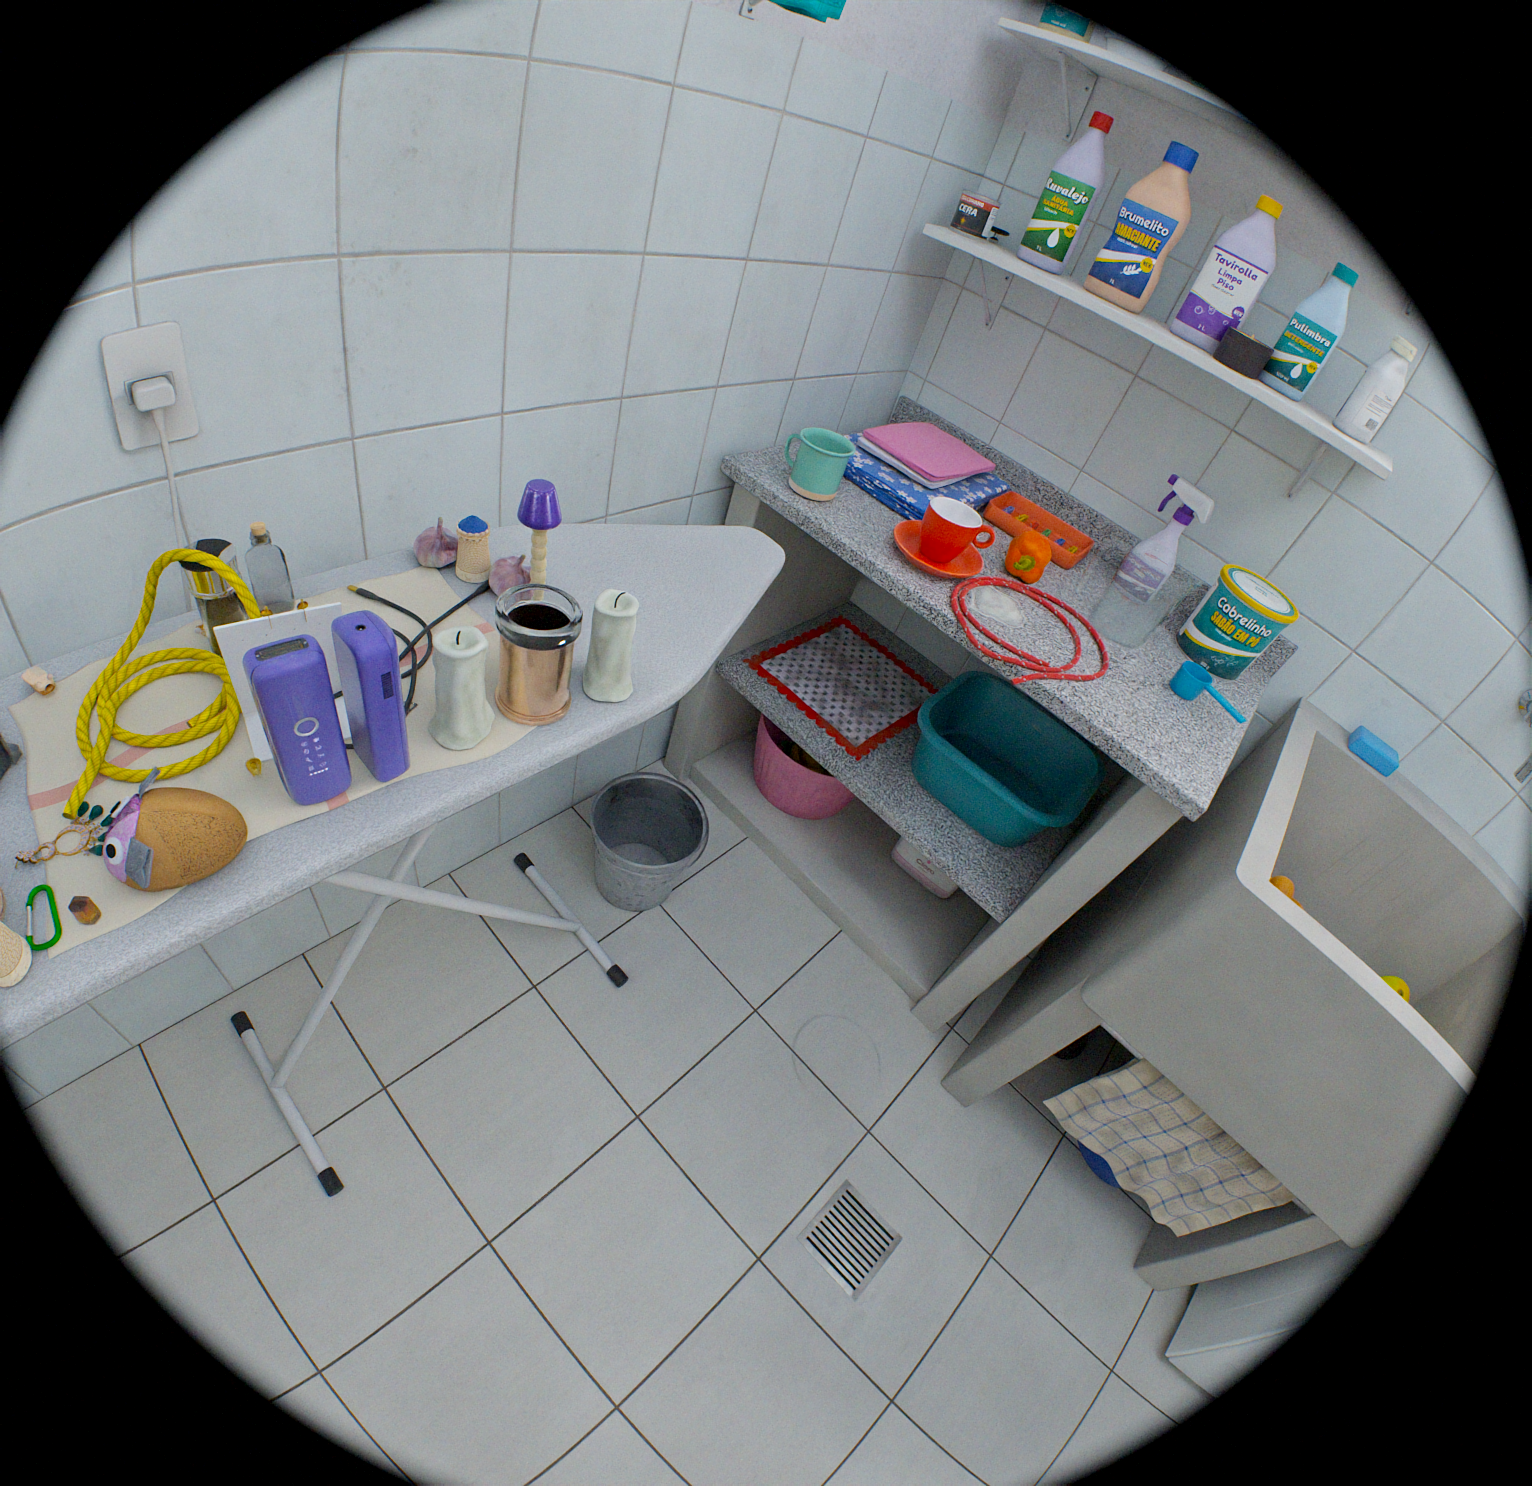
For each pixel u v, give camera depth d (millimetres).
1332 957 761
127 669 606
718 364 1097
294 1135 1100
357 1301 965
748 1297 1113
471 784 638
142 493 631
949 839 1360
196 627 669
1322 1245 927
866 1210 1254
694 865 1687
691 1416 971
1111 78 962
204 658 642
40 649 637
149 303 524
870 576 1119
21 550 564
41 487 547
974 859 1341
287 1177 1054
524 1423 911
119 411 560
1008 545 1280
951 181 1164
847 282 1171
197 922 489
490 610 804
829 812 1780
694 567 968
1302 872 1236
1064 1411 1061
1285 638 1186
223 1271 927
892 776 1441
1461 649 985
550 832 1650
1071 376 1271
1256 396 928
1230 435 1126
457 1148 1162
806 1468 945
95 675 601
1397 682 1081
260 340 623
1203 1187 1064
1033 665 999
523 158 679
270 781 583
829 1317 1117
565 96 658
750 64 764
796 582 1577
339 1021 1249
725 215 908
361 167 578
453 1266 1039
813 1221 1220
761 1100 1354
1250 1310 1026
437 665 604
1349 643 1117
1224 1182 1027
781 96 826
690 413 1128
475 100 602
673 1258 1129
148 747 570
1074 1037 1150
